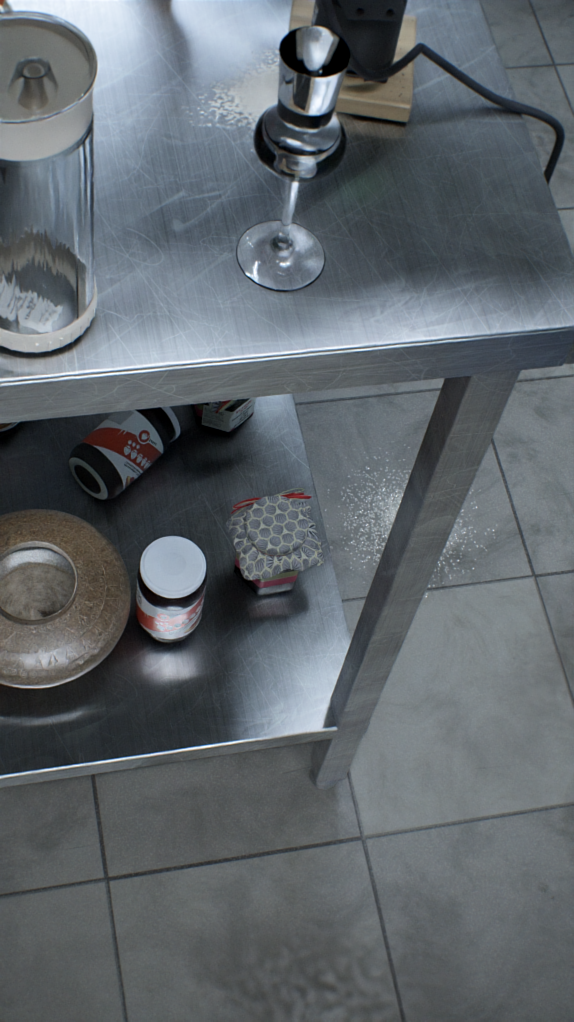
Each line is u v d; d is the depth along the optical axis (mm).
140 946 1573
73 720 1484
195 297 891
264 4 1030
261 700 1517
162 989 1552
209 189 937
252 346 877
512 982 1595
